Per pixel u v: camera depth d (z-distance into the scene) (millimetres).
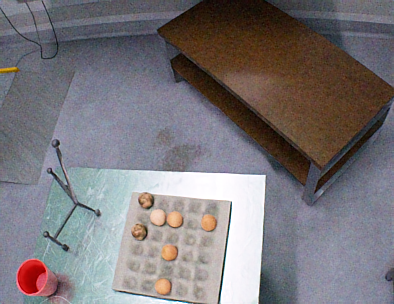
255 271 1011
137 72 2580
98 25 2744
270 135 2006
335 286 1731
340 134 1633
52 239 1035
